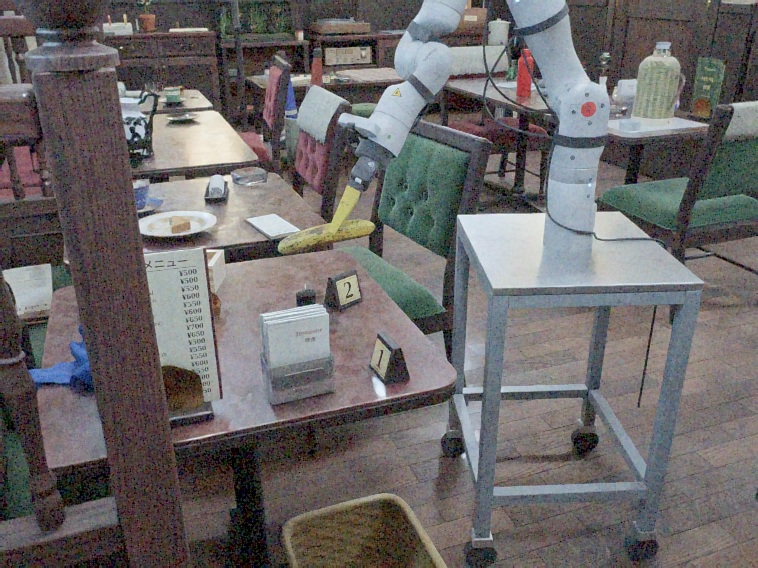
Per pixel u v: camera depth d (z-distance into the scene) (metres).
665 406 1.370
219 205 1.836
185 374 0.925
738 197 2.673
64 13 0.591
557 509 1.694
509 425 2.013
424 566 1.303
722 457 1.874
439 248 1.915
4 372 0.715
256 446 1.282
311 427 0.963
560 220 1.384
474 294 2.845
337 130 2.344
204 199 1.862
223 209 1.804
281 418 0.947
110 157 0.649
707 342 2.462
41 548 0.788
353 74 4.845
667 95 2.732
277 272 1.416
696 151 4.063
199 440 0.909
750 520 1.657
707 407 2.091
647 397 2.143
